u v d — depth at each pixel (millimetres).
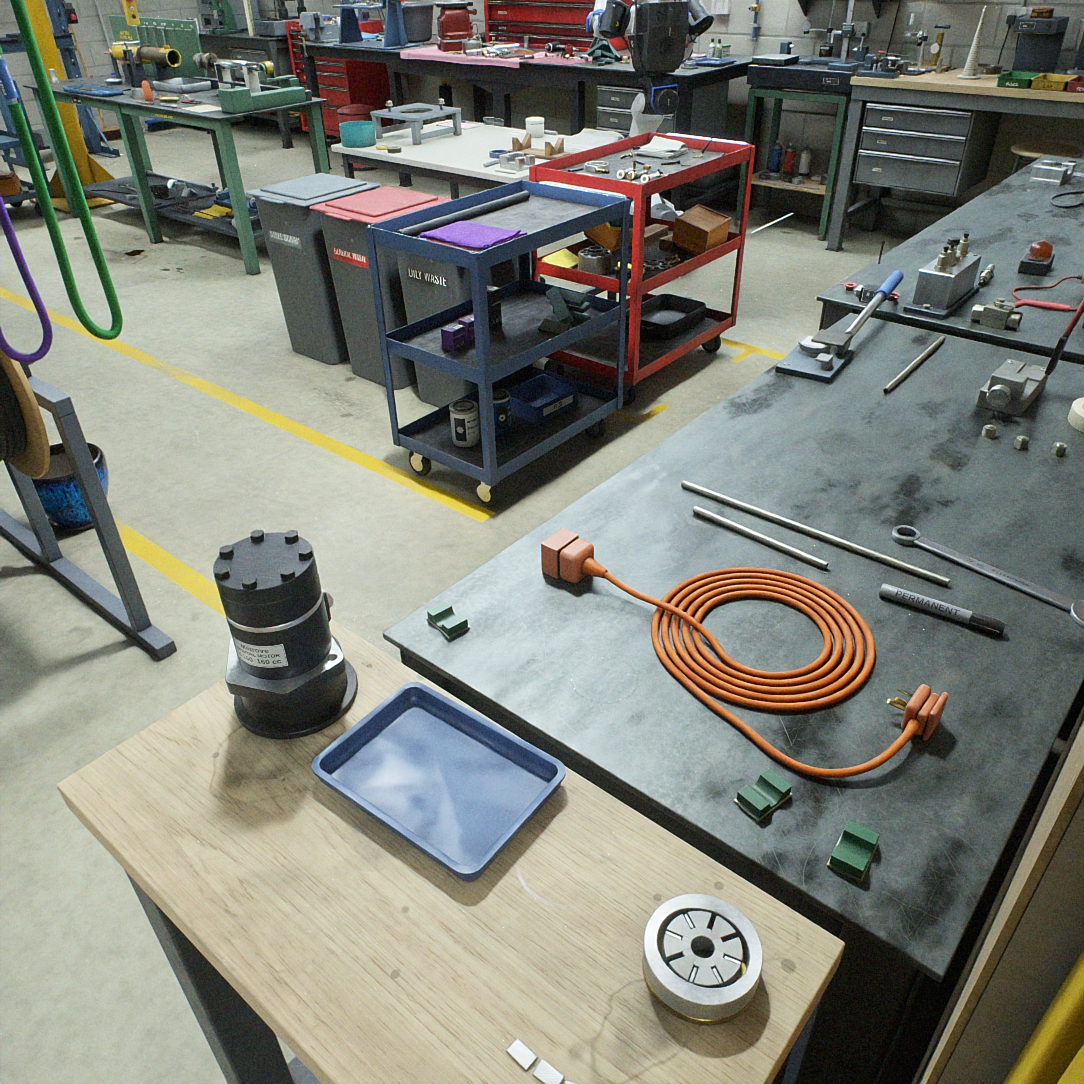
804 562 1122
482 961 698
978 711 905
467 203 2880
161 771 864
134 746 891
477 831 795
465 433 2935
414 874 763
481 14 6626
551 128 6683
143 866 776
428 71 5944
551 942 709
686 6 4196
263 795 837
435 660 987
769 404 1492
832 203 5572
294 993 680
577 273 3298
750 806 803
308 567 834
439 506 2923
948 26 4642
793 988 675
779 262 4941
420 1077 628
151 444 3326
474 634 1022
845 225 5041
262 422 3456
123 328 4323
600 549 1156
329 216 3387
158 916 930
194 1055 1505
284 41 7506
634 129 4732
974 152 4550
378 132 3989
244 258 4921
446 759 865
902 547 1145
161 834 803
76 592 2575
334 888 754
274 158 7540
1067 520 1187
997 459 1325
